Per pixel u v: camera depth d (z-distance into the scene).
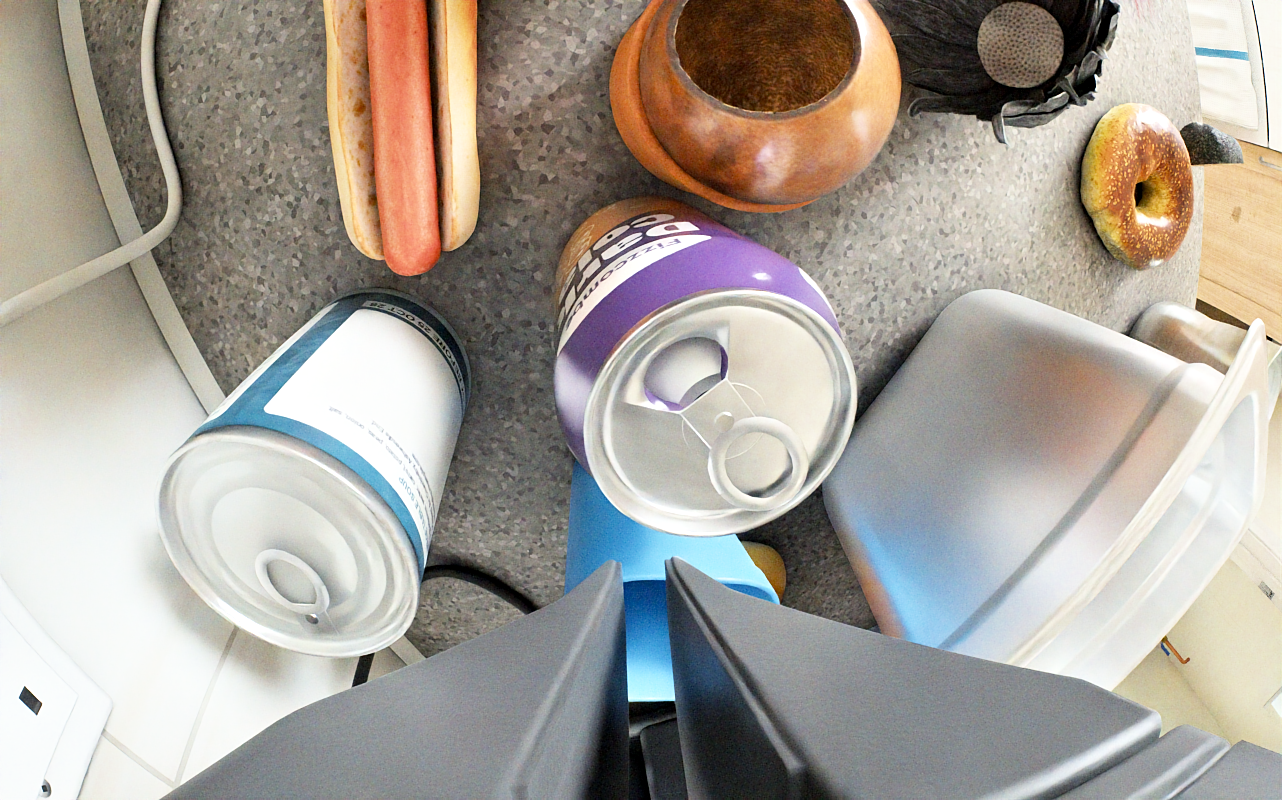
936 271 0.220
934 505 0.172
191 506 0.103
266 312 0.185
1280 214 0.593
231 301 0.180
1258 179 0.629
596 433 0.105
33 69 0.085
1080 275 0.232
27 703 0.056
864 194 0.199
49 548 0.092
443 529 0.245
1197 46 0.589
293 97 0.150
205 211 0.161
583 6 0.154
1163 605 0.157
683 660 0.066
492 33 0.154
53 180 0.109
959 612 0.141
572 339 0.105
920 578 0.162
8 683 0.053
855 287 0.218
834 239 0.207
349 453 0.109
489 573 0.262
